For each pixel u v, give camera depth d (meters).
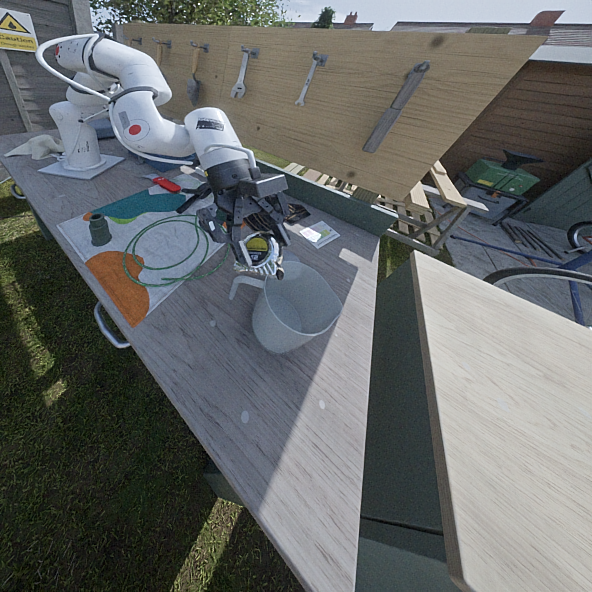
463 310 0.444
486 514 0.225
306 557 0.192
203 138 0.304
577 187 1.930
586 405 0.325
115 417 0.650
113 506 0.521
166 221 0.553
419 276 0.511
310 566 0.189
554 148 2.086
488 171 1.982
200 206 0.638
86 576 0.450
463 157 2.502
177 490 0.554
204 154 0.298
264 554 0.496
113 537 0.490
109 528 0.498
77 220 0.518
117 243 0.473
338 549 0.197
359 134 0.571
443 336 0.389
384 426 0.372
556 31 11.537
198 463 0.596
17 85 1.428
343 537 0.203
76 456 0.578
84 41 0.354
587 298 1.364
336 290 0.444
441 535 0.235
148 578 0.456
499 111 2.214
